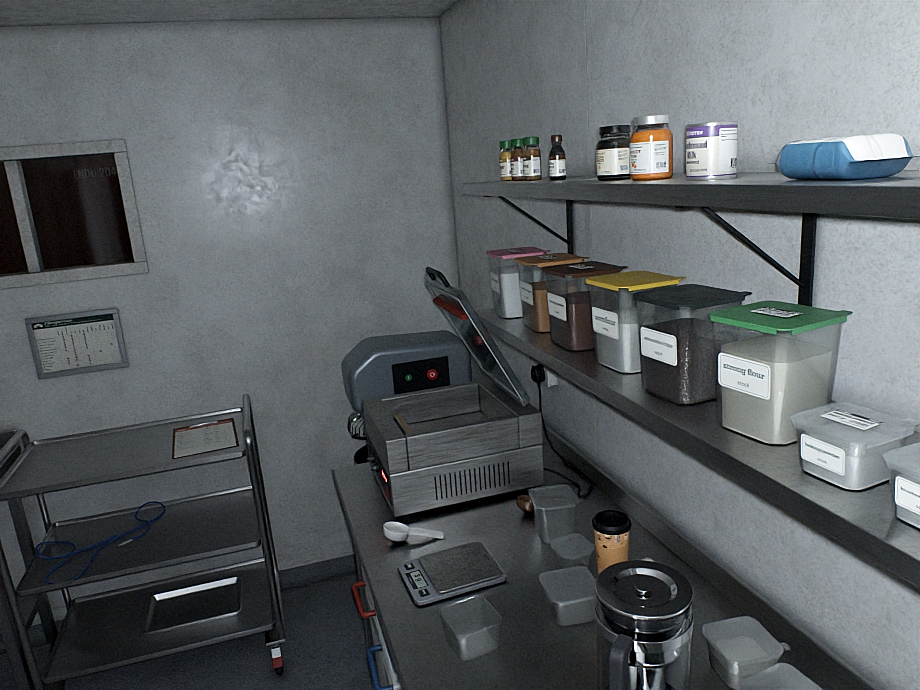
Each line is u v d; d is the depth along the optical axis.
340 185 2.747
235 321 2.739
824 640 1.173
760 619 1.294
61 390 2.595
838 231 1.025
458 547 1.620
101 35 2.377
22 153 2.378
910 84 0.878
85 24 2.355
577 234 1.849
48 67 2.349
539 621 1.366
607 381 1.249
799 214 1.093
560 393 2.113
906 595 0.997
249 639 2.740
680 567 1.507
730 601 1.379
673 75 1.350
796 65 1.053
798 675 1.169
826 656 1.138
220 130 2.565
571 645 1.290
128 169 2.494
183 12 2.315
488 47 2.262
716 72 1.230
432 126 2.807
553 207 1.967
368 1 2.375
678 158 1.375
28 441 2.534
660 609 0.973
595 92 1.648
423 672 1.249
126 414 2.689
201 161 2.569
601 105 1.630
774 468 0.864
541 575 1.519
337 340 2.885
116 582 2.824
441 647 1.312
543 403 2.257
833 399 1.081
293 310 2.801
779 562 1.258
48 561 2.388
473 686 1.206
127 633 2.515
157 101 2.478
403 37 2.693
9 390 2.539
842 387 1.060
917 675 0.996
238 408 2.763
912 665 1.003
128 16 2.302
